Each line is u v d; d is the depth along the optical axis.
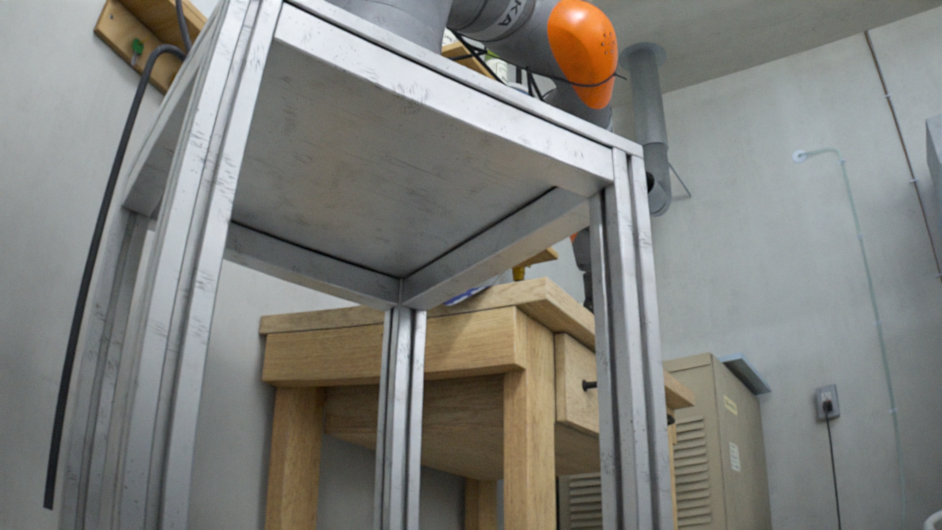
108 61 1.068
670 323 2.691
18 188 0.829
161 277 0.380
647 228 0.674
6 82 0.863
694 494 1.592
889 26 3.078
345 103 0.657
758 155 2.991
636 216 0.677
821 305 2.477
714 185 2.994
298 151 0.715
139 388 0.332
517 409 0.958
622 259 0.632
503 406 1.058
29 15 0.935
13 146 0.844
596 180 0.681
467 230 0.831
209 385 1.022
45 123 0.912
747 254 2.740
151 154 0.657
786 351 2.424
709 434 1.689
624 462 0.514
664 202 2.625
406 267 0.908
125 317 0.670
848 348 2.325
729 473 1.663
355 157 0.721
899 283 2.388
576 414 1.046
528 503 0.856
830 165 2.817
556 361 1.084
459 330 1.037
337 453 1.222
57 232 0.869
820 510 1.979
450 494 1.482
